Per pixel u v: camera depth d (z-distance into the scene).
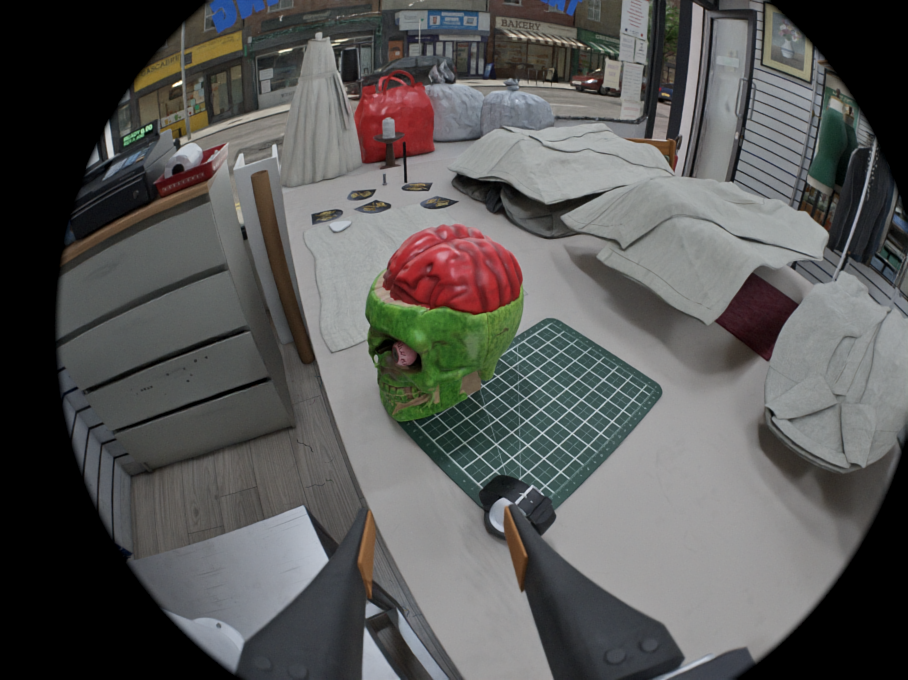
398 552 0.335
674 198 0.546
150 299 0.825
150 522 0.904
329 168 1.225
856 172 1.252
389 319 0.355
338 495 1.187
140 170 0.615
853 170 1.256
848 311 0.392
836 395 0.348
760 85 2.052
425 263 0.350
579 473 0.412
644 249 0.571
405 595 0.937
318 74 1.031
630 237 0.582
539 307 0.649
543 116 1.438
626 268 0.578
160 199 0.700
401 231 0.848
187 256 0.807
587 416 0.475
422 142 1.430
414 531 0.355
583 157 0.873
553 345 0.575
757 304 0.688
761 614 0.243
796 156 2.067
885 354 0.307
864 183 1.259
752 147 2.418
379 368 0.414
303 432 1.374
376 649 0.291
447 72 1.489
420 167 1.233
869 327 0.350
